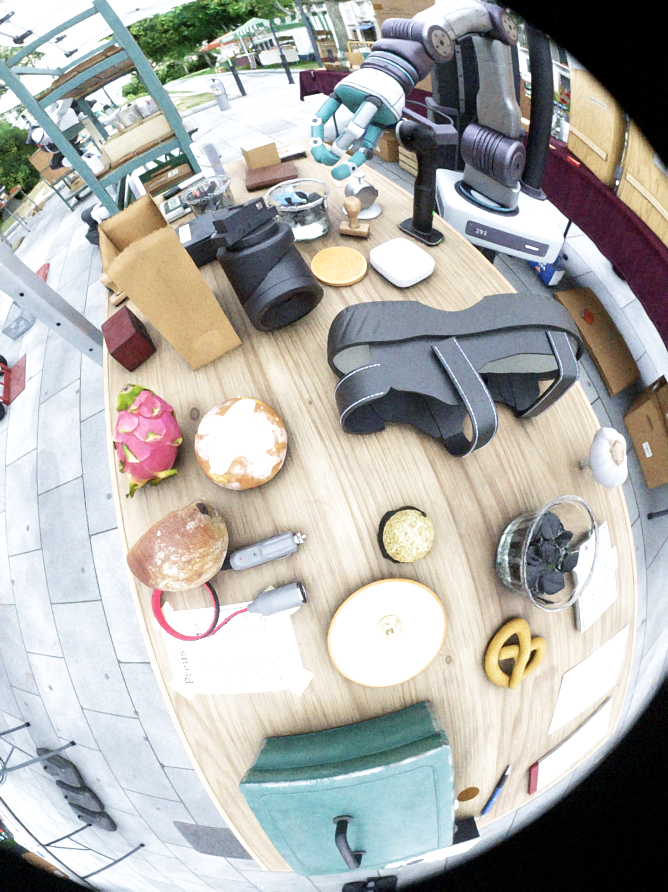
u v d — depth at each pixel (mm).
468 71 153
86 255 2229
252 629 261
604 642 95
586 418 205
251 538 296
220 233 276
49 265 2520
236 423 287
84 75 324
